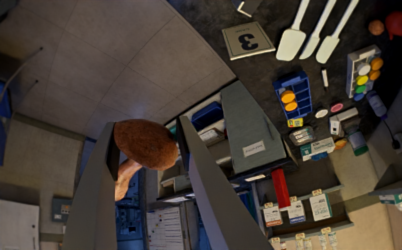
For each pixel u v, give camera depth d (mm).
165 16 814
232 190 61
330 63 401
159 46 1018
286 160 1015
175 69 1258
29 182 979
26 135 1021
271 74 434
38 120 1179
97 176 51
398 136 518
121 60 1023
